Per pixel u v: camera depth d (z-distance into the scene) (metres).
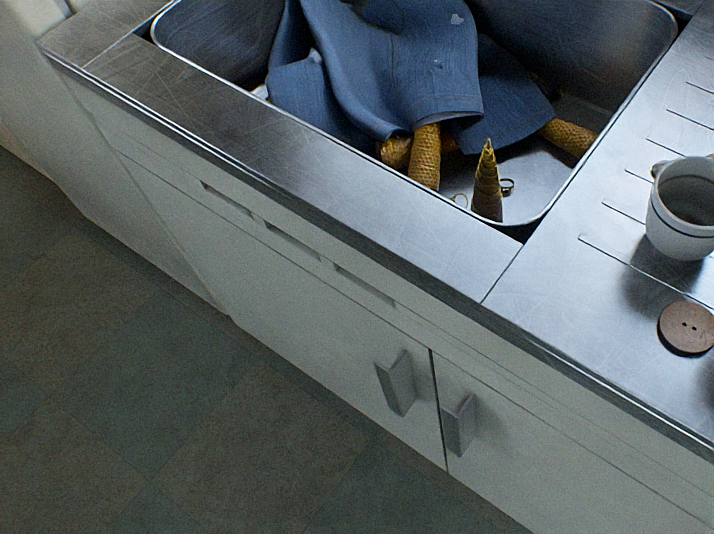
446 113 0.780
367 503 1.227
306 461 1.272
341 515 1.218
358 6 1.005
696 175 0.541
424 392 0.859
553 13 0.821
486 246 0.571
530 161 0.838
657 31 0.749
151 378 1.373
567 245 0.569
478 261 0.563
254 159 0.632
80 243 1.560
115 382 1.371
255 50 0.892
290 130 0.650
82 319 1.452
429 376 0.790
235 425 1.314
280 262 0.809
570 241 0.571
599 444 0.622
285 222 0.687
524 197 0.808
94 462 1.284
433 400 0.861
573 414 0.604
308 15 0.862
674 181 0.547
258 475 1.261
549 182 0.819
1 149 1.726
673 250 0.527
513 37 0.885
